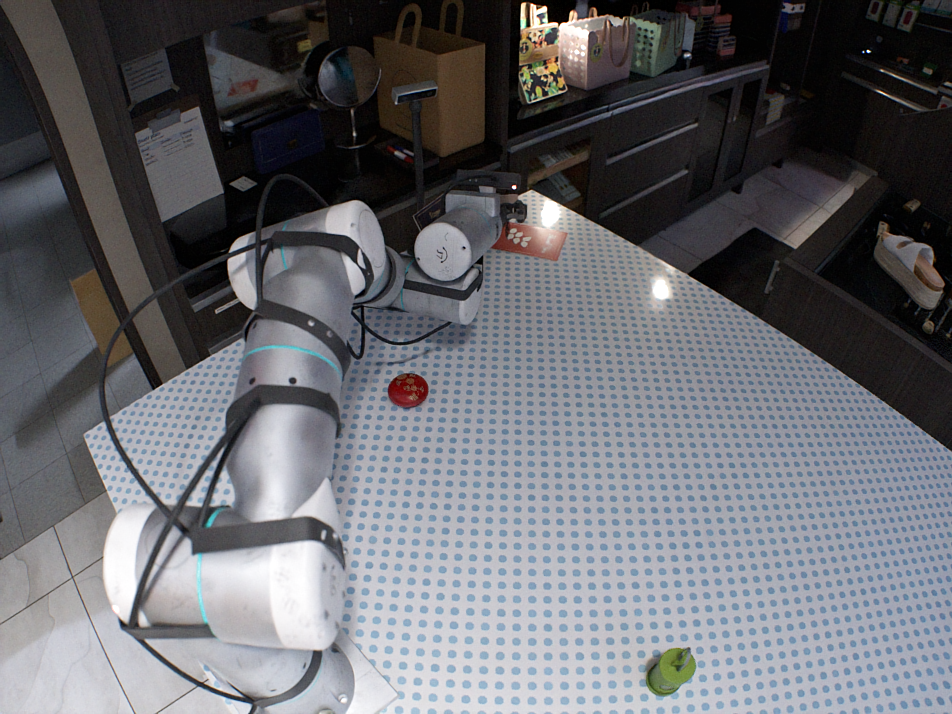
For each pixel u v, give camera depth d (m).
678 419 1.103
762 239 3.130
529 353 1.217
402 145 1.835
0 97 3.580
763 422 1.097
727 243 3.090
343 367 0.605
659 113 2.366
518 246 1.466
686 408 1.121
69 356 2.462
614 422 1.098
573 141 2.085
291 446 0.507
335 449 1.050
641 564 0.902
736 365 1.201
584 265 1.421
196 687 1.514
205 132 1.541
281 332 0.563
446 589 0.875
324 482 0.523
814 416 1.106
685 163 2.765
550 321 1.283
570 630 0.830
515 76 1.733
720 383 1.166
